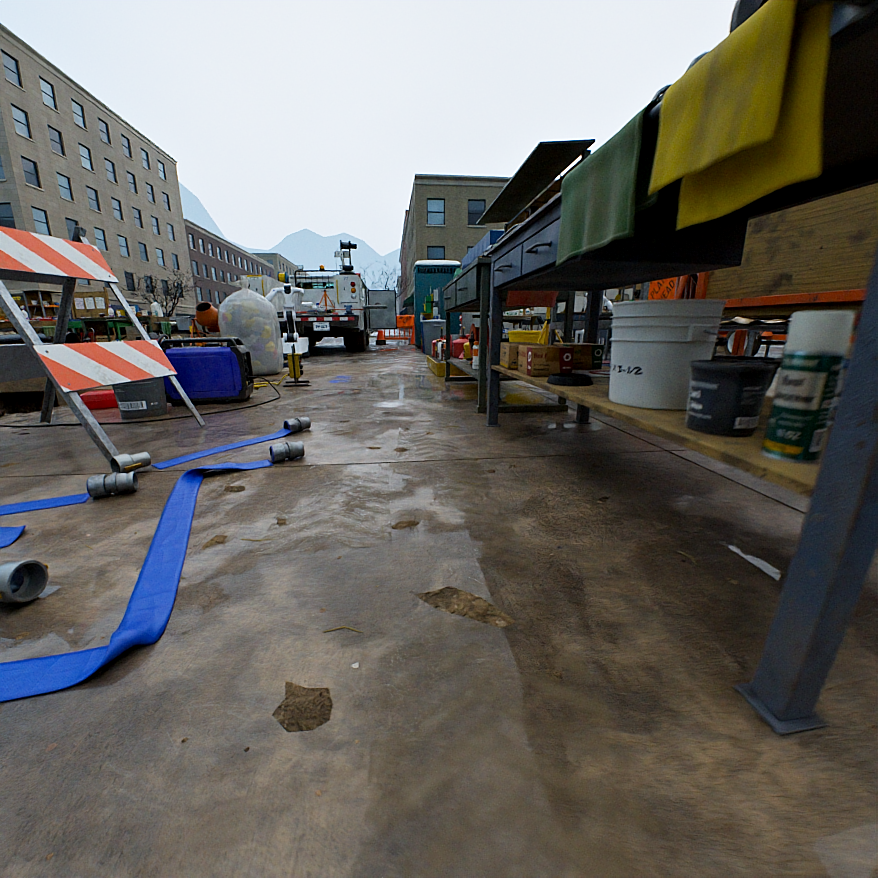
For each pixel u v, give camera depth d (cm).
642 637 62.1
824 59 35.9
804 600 43.7
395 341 1699.1
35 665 55.8
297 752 45.1
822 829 36.0
